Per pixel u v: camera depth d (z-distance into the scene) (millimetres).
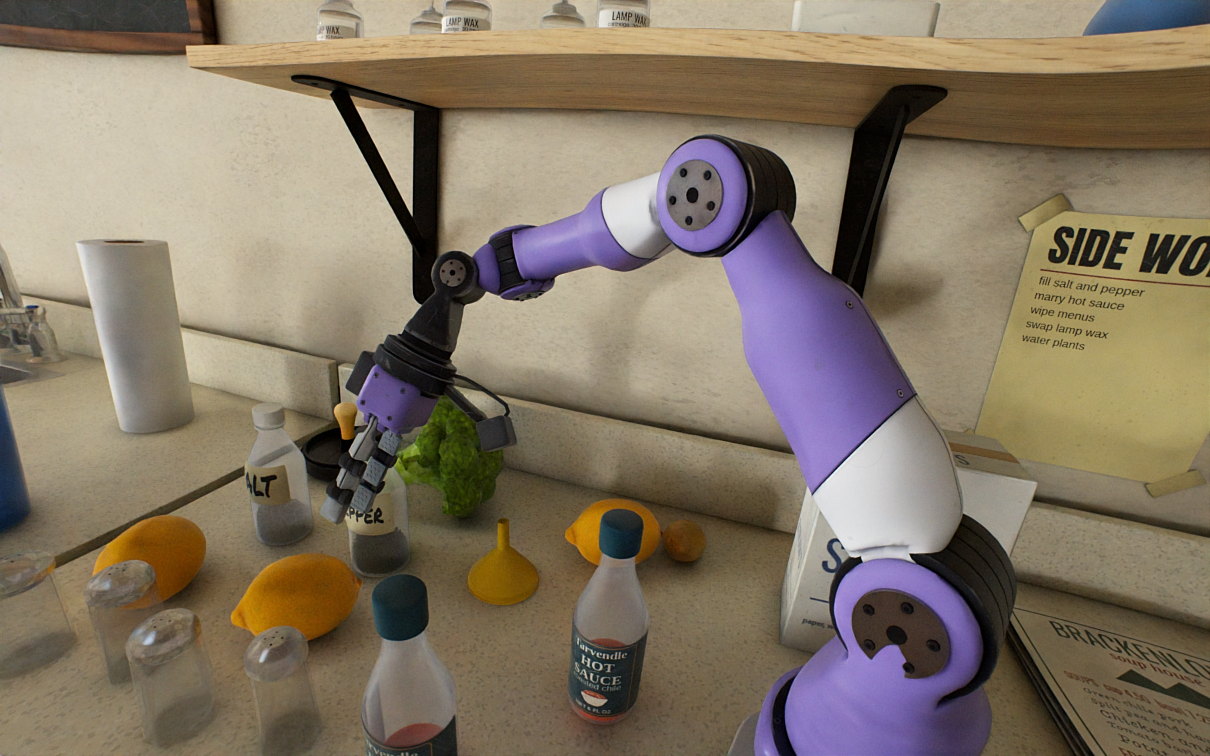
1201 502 551
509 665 442
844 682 249
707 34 348
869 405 235
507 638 470
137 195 927
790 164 590
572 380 750
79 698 374
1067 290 533
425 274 768
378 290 810
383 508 503
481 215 724
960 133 496
